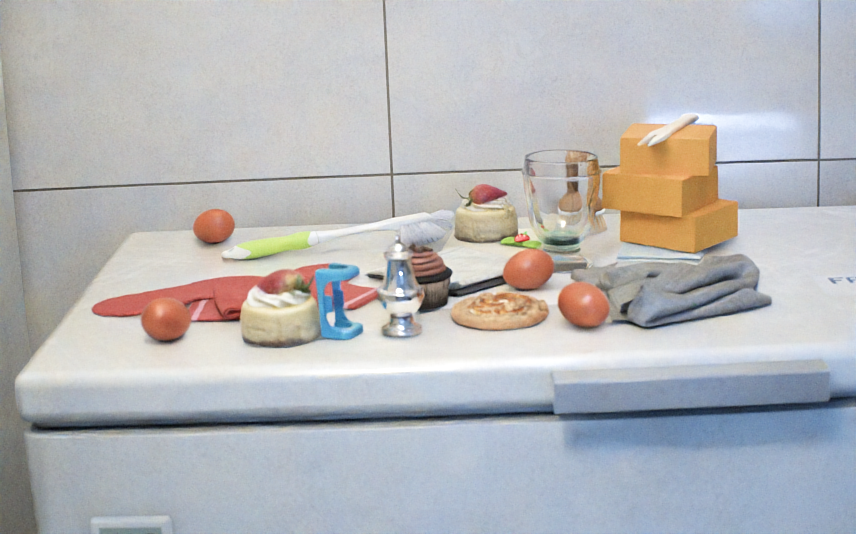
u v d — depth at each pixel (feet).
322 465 4.827
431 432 4.798
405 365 4.752
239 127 6.965
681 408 4.654
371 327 5.129
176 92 6.926
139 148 6.990
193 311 5.351
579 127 6.959
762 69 6.887
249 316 4.959
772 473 4.831
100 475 4.841
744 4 6.814
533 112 6.943
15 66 6.895
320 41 6.867
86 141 6.982
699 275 5.264
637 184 5.861
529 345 4.863
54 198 7.049
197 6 6.828
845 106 6.924
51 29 6.853
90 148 6.990
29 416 4.785
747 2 6.812
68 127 6.966
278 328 4.928
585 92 6.919
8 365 6.768
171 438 4.808
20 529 6.806
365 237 6.405
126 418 4.792
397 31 6.853
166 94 6.928
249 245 6.077
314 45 6.872
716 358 4.729
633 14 6.829
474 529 4.880
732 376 4.626
